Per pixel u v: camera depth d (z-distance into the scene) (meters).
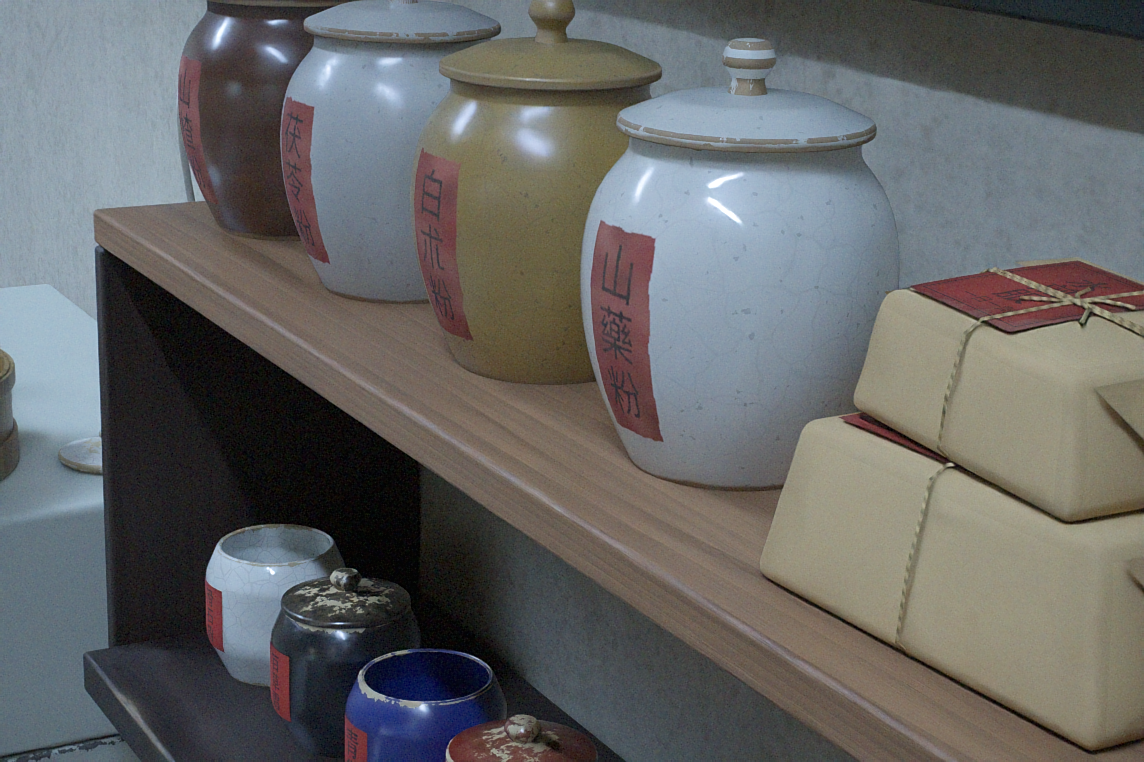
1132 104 0.777
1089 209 0.802
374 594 1.154
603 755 1.167
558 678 1.230
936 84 0.873
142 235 1.170
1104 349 0.606
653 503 0.772
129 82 1.806
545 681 1.245
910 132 0.891
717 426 0.768
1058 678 0.590
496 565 1.285
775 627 0.665
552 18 0.899
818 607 0.682
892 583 0.646
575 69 0.876
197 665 1.267
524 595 1.256
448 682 1.116
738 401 0.761
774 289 0.746
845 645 0.653
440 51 1.007
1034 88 0.822
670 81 1.052
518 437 0.842
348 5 1.031
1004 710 0.611
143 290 1.246
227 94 1.129
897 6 0.889
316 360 0.955
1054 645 0.591
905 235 0.902
